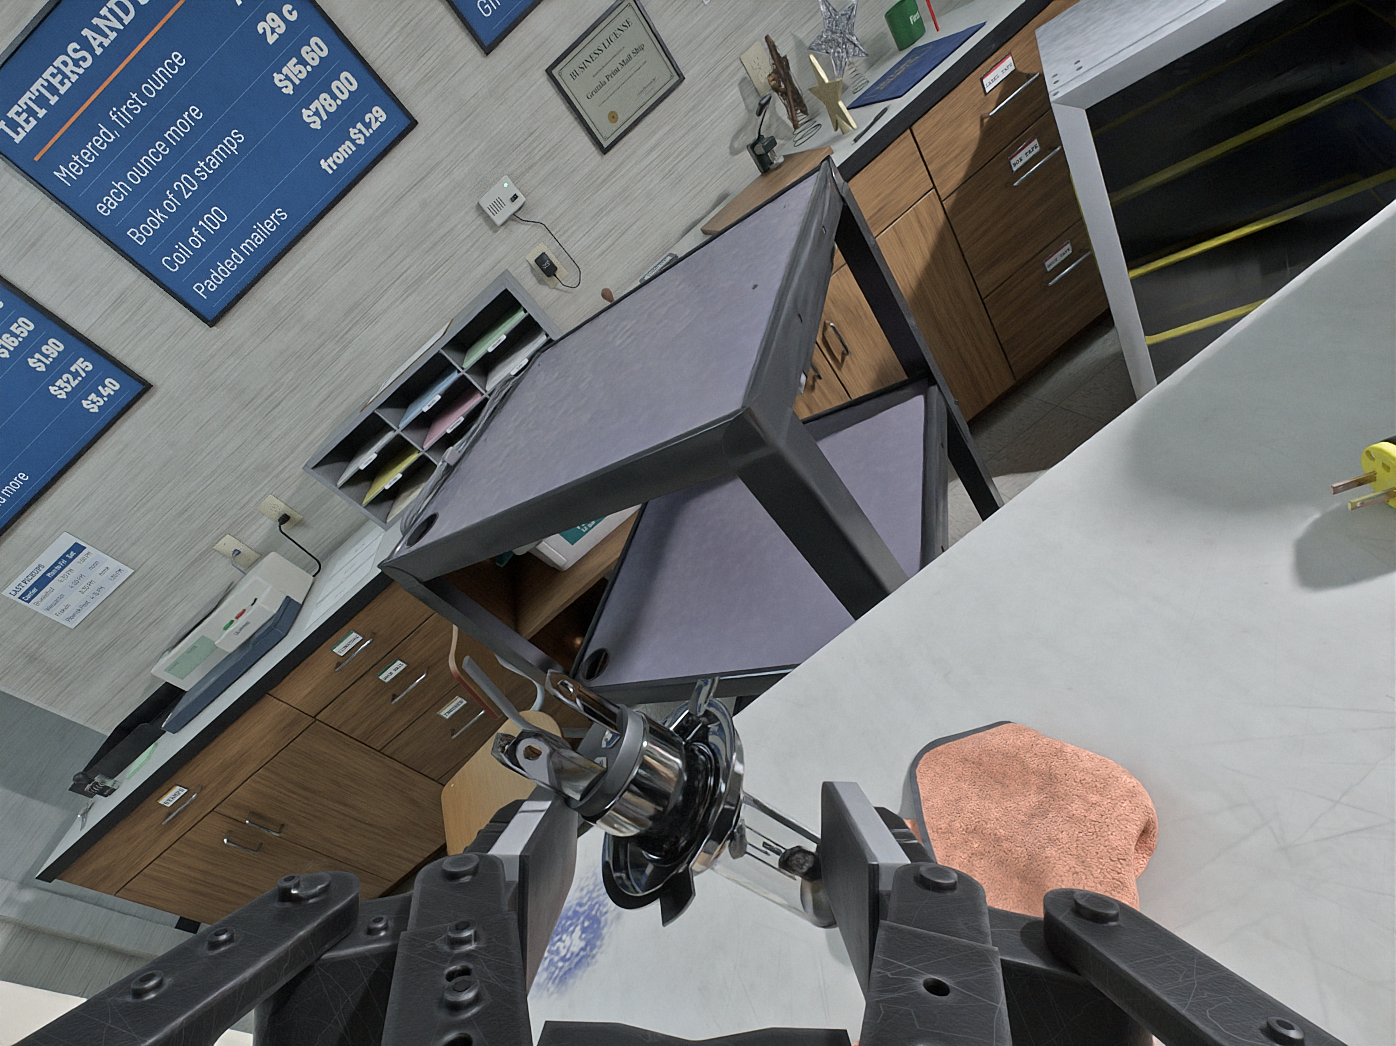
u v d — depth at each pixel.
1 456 1.682
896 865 0.093
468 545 0.764
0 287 1.522
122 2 1.357
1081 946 0.073
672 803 0.113
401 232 1.694
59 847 1.692
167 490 1.837
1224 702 0.291
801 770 0.407
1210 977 0.067
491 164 1.676
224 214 1.569
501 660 1.516
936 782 0.345
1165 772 0.288
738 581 0.986
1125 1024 0.072
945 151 1.399
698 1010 0.347
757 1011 0.328
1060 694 0.338
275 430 1.839
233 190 1.552
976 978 0.059
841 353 1.561
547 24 1.572
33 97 1.388
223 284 1.635
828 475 0.560
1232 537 0.336
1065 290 1.646
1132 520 0.378
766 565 0.969
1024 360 1.715
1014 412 1.798
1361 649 0.273
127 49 1.392
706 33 1.667
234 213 1.574
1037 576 0.393
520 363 1.633
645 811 0.111
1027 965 0.076
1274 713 0.277
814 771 0.400
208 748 1.607
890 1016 0.054
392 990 0.056
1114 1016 0.072
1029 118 1.414
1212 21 0.876
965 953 0.063
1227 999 0.063
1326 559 0.303
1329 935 0.227
